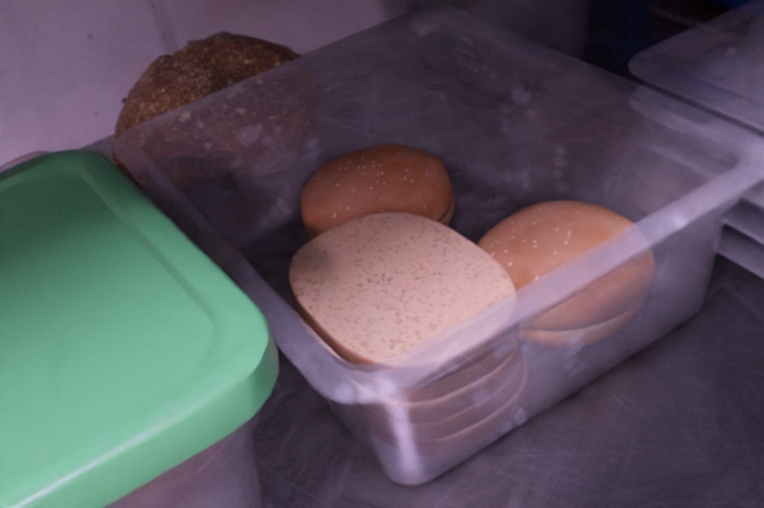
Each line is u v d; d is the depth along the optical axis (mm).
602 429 451
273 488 460
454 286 455
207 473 476
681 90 710
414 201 573
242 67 700
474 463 449
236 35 737
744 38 749
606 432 449
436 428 440
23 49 798
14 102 816
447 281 459
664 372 474
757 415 438
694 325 497
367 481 453
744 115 664
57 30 807
